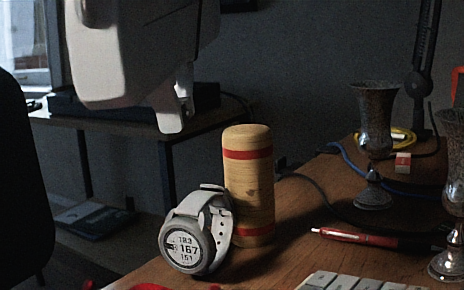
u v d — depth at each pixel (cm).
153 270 40.5
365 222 46.5
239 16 134.3
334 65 120.8
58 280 177.2
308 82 126.7
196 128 111.9
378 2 108.6
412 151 68.5
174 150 163.3
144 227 160.2
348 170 62.6
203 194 38.8
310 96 127.5
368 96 46.2
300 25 123.6
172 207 111.9
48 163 217.3
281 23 126.9
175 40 30.5
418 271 35.8
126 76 23.9
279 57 130.1
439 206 47.9
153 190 175.2
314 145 130.5
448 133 31.6
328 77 122.8
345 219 47.1
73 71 24.5
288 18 125.2
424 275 35.0
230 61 140.2
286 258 41.0
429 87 73.0
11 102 68.2
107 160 187.6
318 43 121.9
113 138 181.8
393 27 108.1
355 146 73.4
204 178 158.3
